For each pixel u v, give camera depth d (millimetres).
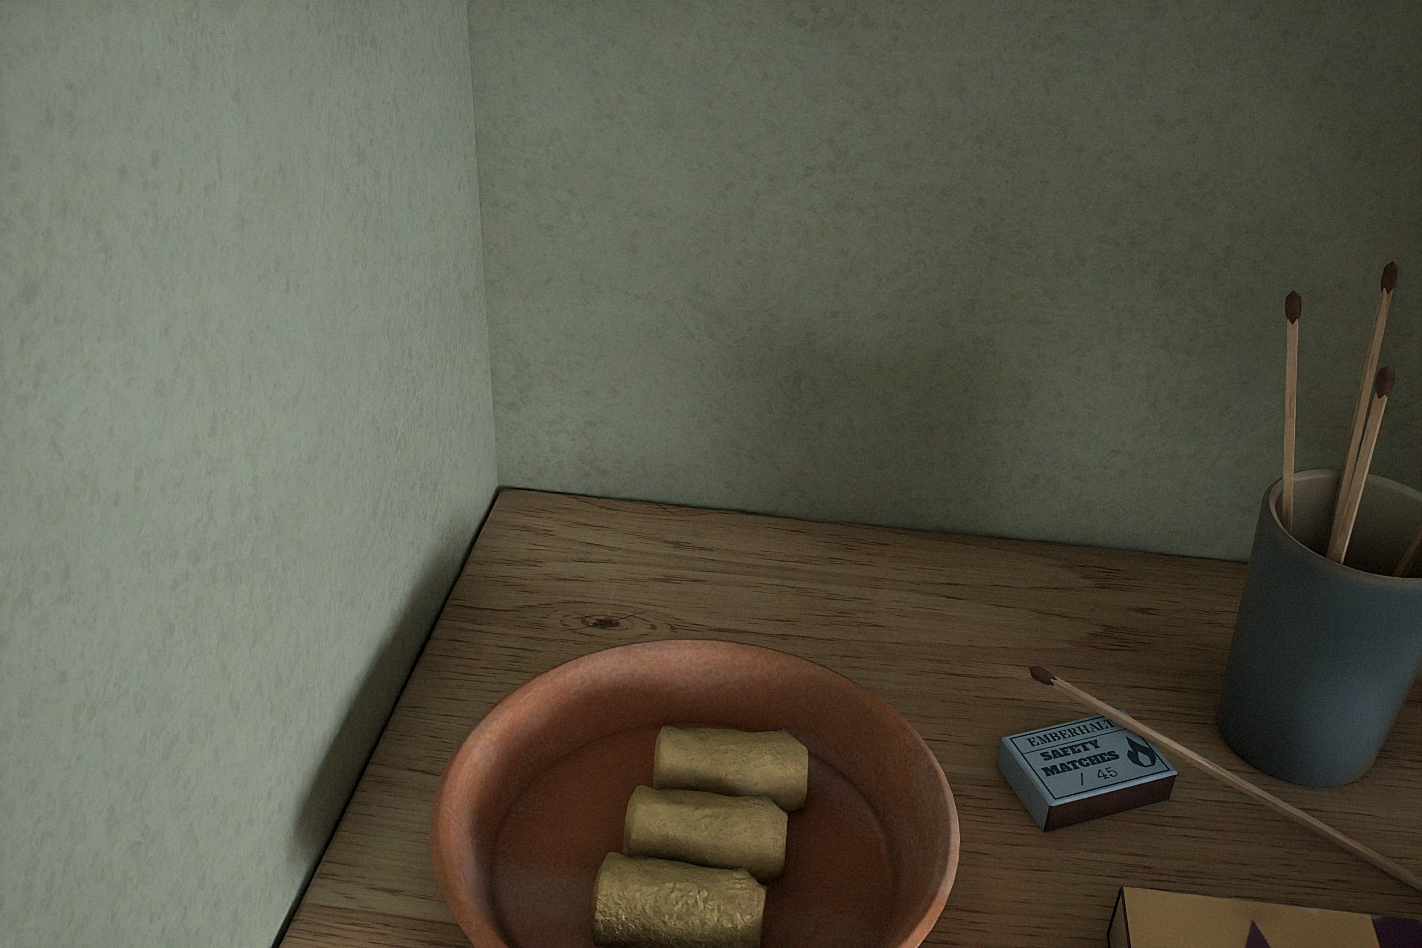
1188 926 425
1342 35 504
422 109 506
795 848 466
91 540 312
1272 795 506
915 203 564
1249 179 538
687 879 418
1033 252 568
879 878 455
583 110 562
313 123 411
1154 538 634
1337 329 567
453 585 611
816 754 502
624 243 592
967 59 529
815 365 611
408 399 524
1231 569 625
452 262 562
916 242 573
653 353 619
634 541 632
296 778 449
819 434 630
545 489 668
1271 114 524
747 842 435
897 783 472
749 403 626
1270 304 565
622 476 658
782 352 610
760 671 509
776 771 462
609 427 644
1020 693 551
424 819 487
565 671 498
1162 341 581
